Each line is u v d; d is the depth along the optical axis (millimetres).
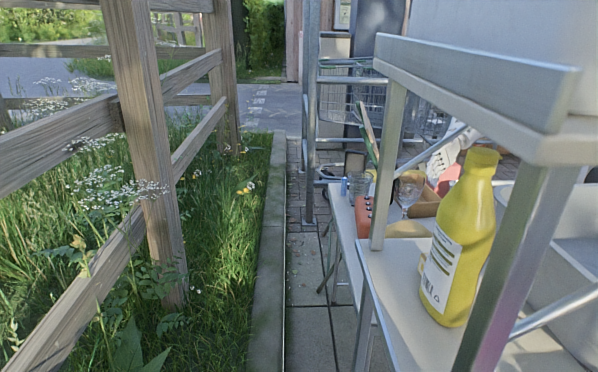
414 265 541
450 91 250
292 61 6464
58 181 1990
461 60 229
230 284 1452
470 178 366
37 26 13148
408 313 451
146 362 1091
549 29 187
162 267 1110
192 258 1494
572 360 394
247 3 6463
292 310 1498
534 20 198
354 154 1166
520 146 171
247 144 2919
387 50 401
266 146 3081
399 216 1068
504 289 218
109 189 1410
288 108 4792
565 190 186
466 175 370
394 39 374
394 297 477
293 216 2206
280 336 1261
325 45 2900
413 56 318
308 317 1466
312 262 1798
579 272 360
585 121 181
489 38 243
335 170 2894
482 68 205
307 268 1753
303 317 1465
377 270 528
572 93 147
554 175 181
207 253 1652
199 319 1306
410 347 404
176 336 1196
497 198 505
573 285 381
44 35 13484
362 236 916
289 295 1579
